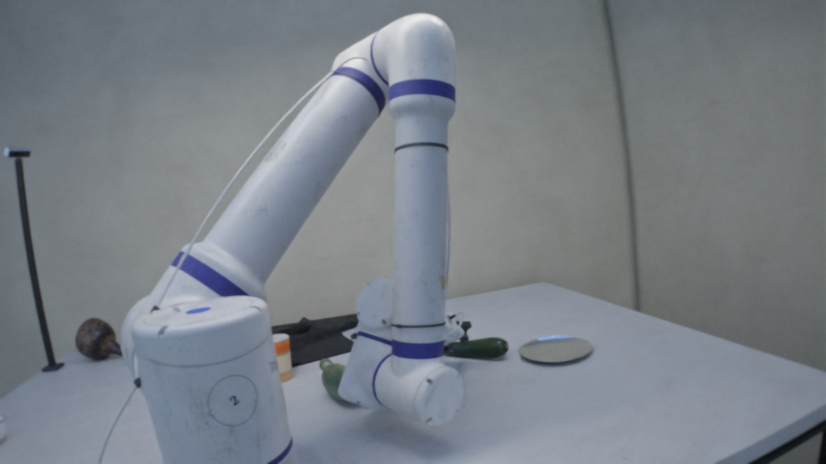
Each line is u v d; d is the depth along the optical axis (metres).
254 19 1.701
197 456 0.443
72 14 1.541
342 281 1.840
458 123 1.898
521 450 0.711
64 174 1.584
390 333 0.849
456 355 1.180
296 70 1.750
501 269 1.976
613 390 0.861
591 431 0.729
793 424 0.603
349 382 0.834
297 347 1.390
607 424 0.741
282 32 1.728
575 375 0.964
